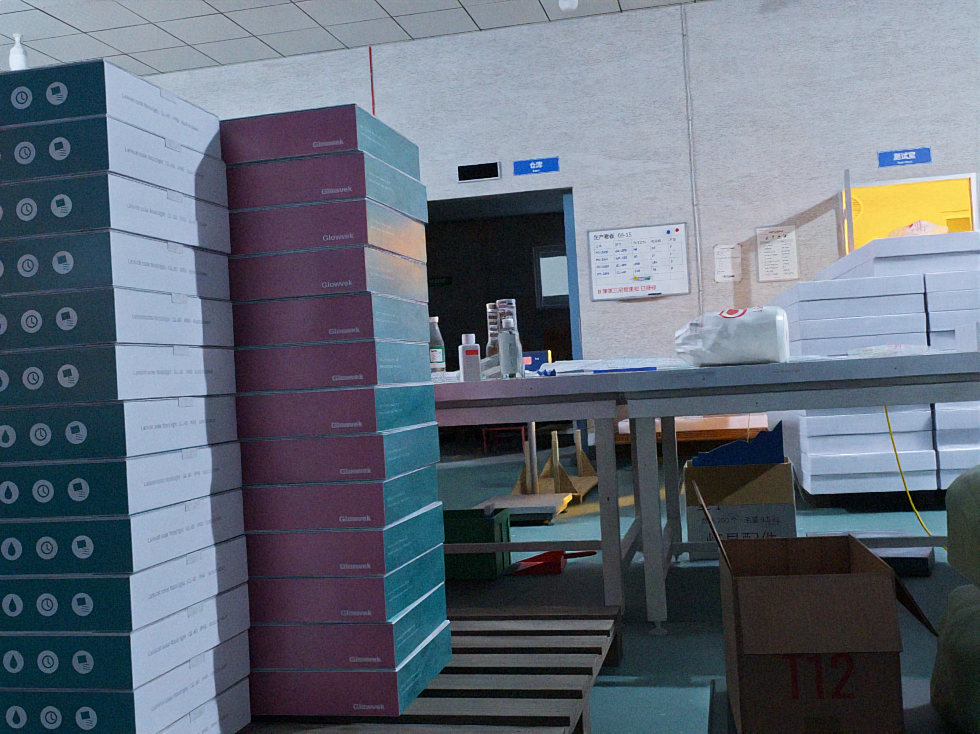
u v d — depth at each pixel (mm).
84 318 1582
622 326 8880
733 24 8692
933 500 5121
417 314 2214
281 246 1958
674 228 8778
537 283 13908
